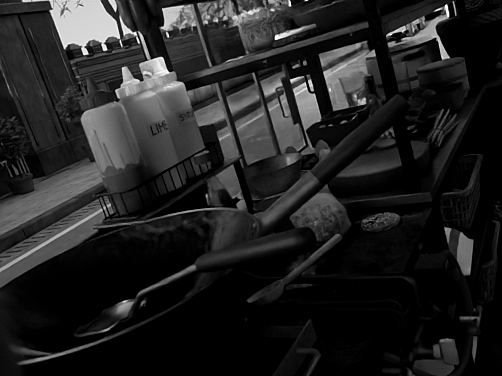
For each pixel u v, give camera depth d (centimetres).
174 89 104.1
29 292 79.5
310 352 64.9
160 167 99.3
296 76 198.6
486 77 194.1
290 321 78.0
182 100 105.2
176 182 101.0
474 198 174.3
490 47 190.1
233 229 78.2
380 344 70.2
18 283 79.7
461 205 161.2
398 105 70.0
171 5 120.4
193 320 58.5
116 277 84.6
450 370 140.7
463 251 140.8
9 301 76.6
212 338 63.7
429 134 130.9
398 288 79.3
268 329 74.0
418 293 77.7
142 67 117.2
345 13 118.0
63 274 83.8
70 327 76.2
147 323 51.8
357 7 116.3
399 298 79.2
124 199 92.6
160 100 104.0
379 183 110.4
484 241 157.5
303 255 99.5
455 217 167.6
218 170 109.9
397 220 99.9
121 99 98.2
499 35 189.5
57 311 78.5
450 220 165.0
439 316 76.8
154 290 65.4
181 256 83.8
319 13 120.2
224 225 80.6
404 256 86.9
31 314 76.5
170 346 60.5
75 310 79.4
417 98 164.0
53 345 71.8
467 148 229.2
